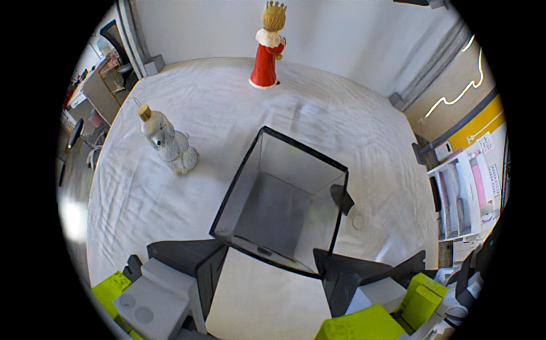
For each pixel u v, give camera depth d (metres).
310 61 0.273
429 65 0.176
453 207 0.762
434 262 0.165
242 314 0.102
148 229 0.109
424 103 1.267
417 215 0.199
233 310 0.102
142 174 0.129
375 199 0.187
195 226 0.128
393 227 0.176
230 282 0.115
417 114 1.510
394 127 0.282
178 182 0.140
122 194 0.108
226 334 0.086
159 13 0.094
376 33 0.175
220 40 0.207
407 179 0.225
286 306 0.115
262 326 0.099
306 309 0.116
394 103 0.320
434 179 1.014
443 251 1.111
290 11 0.167
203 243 0.064
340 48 0.233
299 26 0.196
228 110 0.191
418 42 0.144
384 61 0.234
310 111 0.223
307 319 0.110
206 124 0.176
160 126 0.081
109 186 0.102
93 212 0.072
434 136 1.901
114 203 0.098
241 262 0.126
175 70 0.210
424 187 0.237
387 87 0.305
